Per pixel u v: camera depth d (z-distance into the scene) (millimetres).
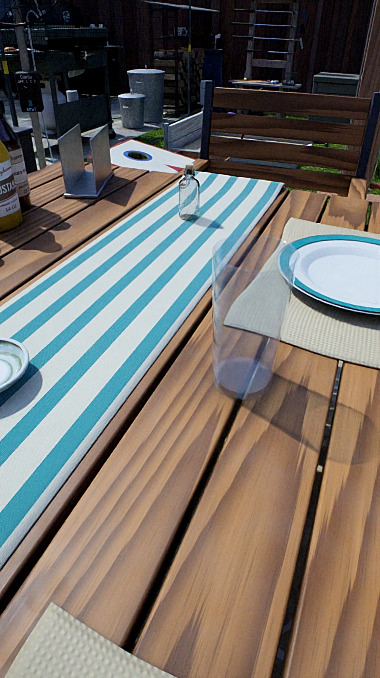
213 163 1496
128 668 251
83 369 471
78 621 271
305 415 423
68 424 407
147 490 353
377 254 691
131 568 302
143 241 742
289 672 253
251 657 259
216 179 1014
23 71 1711
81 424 407
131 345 507
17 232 770
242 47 6278
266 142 1410
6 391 442
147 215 840
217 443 397
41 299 585
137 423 412
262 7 5906
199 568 303
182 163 3113
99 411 421
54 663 252
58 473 363
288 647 268
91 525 327
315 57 6023
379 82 1817
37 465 369
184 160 3171
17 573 298
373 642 266
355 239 718
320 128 1339
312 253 686
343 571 302
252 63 5436
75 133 962
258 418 419
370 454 386
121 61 7036
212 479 363
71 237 755
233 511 339
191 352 500
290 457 382
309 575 299
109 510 338
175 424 411
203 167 1445
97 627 271
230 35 6247
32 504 339
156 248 721
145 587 292
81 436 396
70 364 477
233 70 6511
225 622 275
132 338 518
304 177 1417
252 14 5117
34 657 254
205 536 322
